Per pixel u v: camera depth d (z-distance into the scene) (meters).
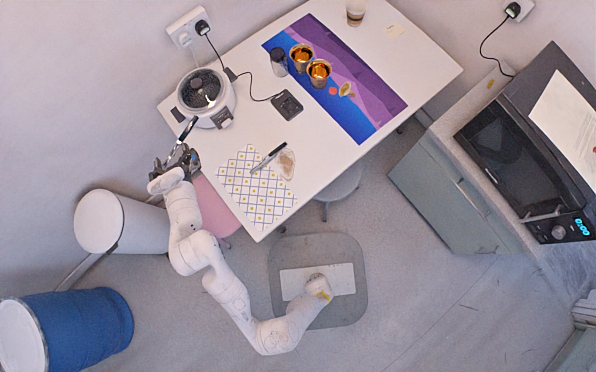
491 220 1.039
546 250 1.715
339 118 1.097
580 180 0.621
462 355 1.597
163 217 1.558
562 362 1.473
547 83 0.675
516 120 0.653
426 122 1.819
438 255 1.721
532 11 0.777
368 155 1.842
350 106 1.106
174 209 0.600
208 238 0.558
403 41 1.170
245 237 1.747
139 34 0.809
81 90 0.798
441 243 1.735
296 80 1.129
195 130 1.092
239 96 1.118
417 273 1.702
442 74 1.139
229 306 0.606
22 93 0.623
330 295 1.081
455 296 1.671
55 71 0.669
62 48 0.635
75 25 0.615
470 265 1.706
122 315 1.575
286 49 1.159
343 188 1.334
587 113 0.659
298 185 1.049
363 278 1.411
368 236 1.747
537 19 0.782
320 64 1.050
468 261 1.712
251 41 1.170
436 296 1.673
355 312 1.380
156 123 1.228
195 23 0.900
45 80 0.661
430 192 1.344
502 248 1.089
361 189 1.801
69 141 0.910
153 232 1.416
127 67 0.878
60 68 0.676
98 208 1.117
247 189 1.044
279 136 1.084
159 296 1.674
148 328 1.632
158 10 0.787
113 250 1.114
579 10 0.626
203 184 1.340
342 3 1.211
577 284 1.662
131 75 0.919
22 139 0.727
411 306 1.664
